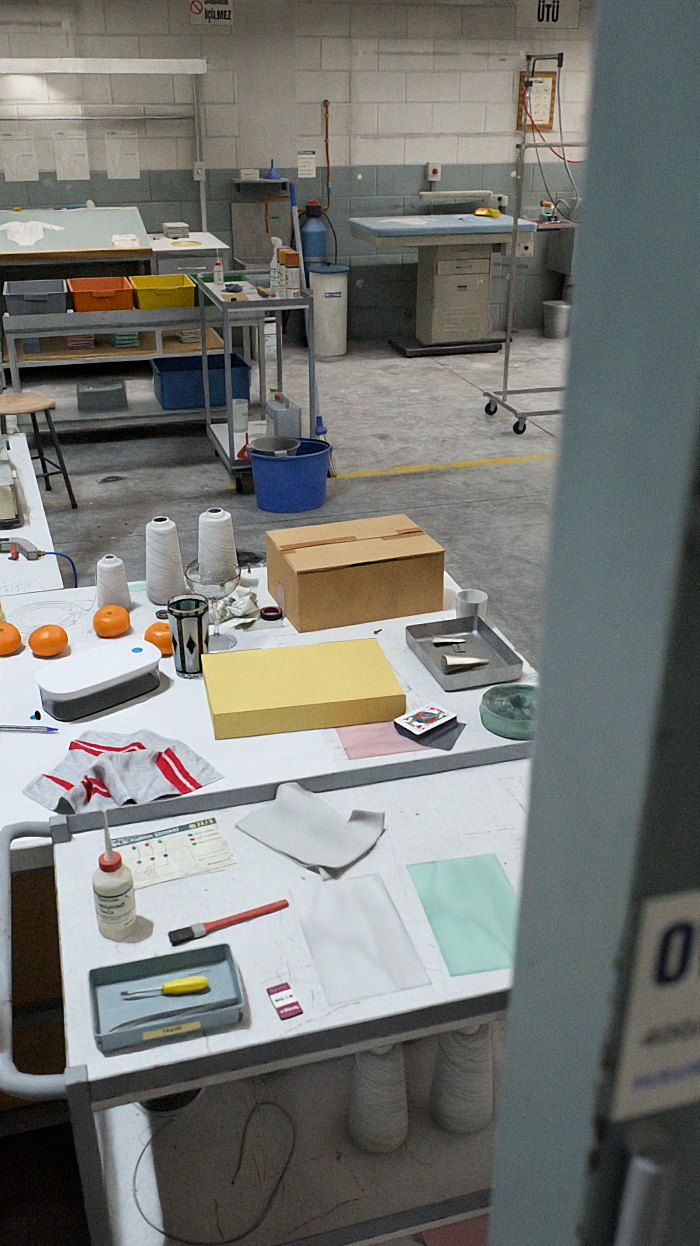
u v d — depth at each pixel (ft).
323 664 6.013
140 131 23.433
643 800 1.075
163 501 16.255
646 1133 1.266
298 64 23.723
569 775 1.230
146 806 4.836
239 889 4.450
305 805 4.849
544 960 1.367
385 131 24.813
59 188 23.475
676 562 0.964
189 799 4.883
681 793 1.076
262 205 24.700
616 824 1.133
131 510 15.910
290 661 6.043
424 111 24.860
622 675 1.082
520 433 19.345
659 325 0.942
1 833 4.570
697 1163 1.359
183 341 23.489
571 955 1.285
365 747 5.551
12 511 8.374
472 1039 4.433
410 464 17.837
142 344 23.425
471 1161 4.520
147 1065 3.650
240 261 25.053
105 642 6.596
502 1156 1.617
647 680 1.035
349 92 24.258
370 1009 3.871
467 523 15.426
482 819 4.874
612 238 1.000
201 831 4.783
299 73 23.807
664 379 0.945
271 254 25.215
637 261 0.964
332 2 23.397
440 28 24.201
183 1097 4.783
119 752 5.490
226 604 6.950
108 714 5.839
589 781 1.182
